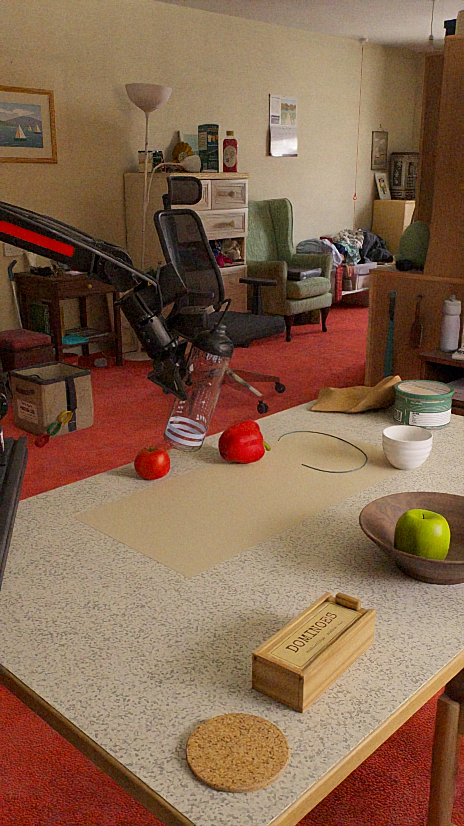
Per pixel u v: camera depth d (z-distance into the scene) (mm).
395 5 5380
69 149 4996
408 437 1463
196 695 813
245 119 6083
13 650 889
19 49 4604
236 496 1302
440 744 1286
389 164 7651
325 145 6867
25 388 3753
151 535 1164
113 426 3929
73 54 4870
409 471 1409
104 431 3855
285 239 6271
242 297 5769
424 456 1393
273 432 1616
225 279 5596
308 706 792
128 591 1012
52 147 4889
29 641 906
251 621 945
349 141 7106
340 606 901
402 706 799
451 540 1120
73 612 965
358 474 1394
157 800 683
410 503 1153
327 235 7169
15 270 4900
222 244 5641
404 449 1381
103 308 5469
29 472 3339
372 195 7553
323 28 6276
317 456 1481
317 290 5875
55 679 839
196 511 1245
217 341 1304
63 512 1243
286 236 6264
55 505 1269
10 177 4738
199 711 789
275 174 6473
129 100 5251
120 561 1089
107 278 1259
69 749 1753
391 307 3639
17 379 3784
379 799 1614
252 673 817
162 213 4232
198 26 5546
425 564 975
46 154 4875
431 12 5626
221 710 791
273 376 4475
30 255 4812
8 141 4671
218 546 1131
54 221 1207
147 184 5183
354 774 1680
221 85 5825
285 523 1203
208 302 4463
